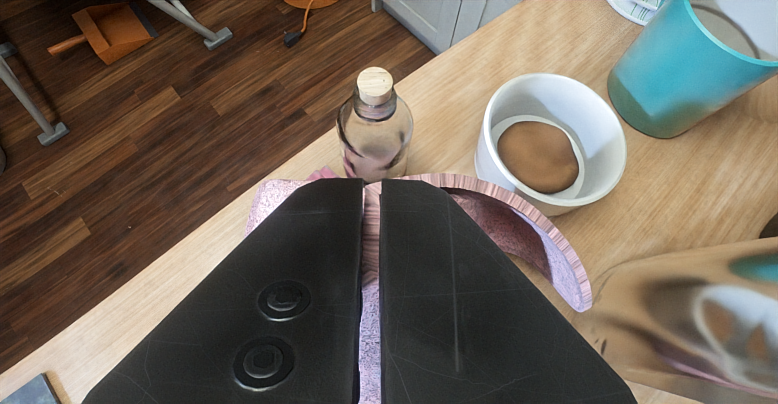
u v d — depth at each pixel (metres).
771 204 0.278
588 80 0.304
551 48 0.312
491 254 0.076
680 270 0.176
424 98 0.287
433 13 1.165
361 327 0.124
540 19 0.322
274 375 0.050
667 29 0.227
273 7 1.436
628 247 0.259
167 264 0.236
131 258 1.095
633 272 0.213
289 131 1.264
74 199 1.141
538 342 0.058
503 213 0.228
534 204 0.227
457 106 0.287
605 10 0.332
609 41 0.320
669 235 0.264
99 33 1.284
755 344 0.110
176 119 1.255
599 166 0.253
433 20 1.189
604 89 0.302
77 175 1.168
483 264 0.073
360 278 0.089
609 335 0.185
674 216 0.269
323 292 0.064
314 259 0.071
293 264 0.070
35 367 0.211
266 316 0.059
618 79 0.284
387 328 0.059
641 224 0.265
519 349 0.057
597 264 0.254
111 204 1.145
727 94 0.227
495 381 0.052
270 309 0.060
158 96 1.280
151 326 0.223
